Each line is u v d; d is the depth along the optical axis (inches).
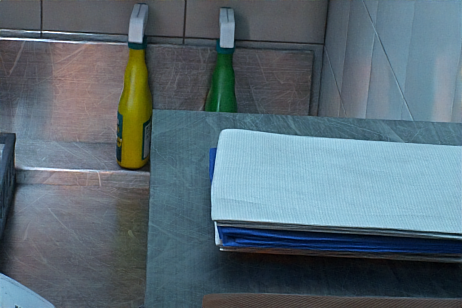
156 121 43.84
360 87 76.75
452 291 34.75
